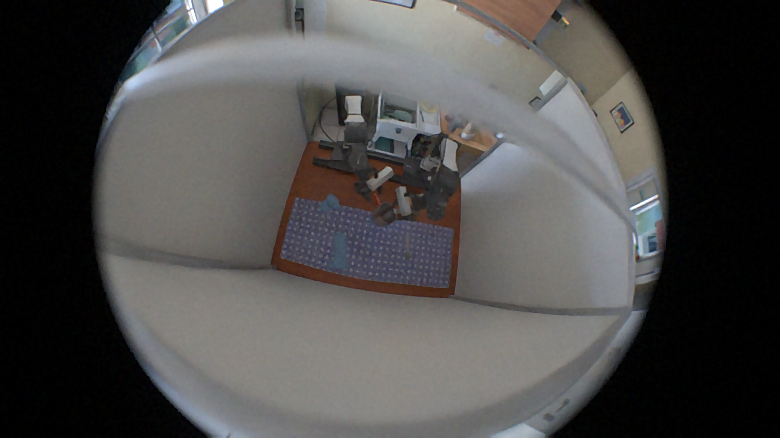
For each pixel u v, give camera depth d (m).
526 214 0.642
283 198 0.971
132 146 0.115
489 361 0.170
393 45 1.364
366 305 0.545
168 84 0.071
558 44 0.776
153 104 0.135
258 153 0.608
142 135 0.132
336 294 0.647
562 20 0.495
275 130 0.691
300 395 0.087
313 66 0.083
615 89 0.667
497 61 1.252
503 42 1.047
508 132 0.102
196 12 0.396
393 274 1.009
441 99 0.094
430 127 1.459
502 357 0.174
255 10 0.261
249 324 0.183
